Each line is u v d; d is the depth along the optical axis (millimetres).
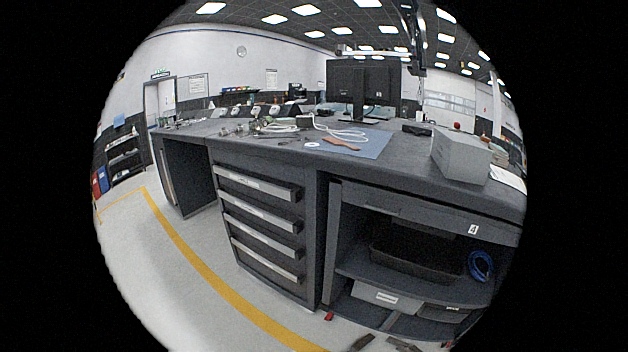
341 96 1256
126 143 2986
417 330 686
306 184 650
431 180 413
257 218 921
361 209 876
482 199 336
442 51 5342
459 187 374
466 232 406
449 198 393
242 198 933
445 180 407
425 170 465
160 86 6530
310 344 823
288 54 6834
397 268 697
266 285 1197
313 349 791
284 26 5262
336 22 4864
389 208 527
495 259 583
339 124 1116
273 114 1425
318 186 643
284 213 789
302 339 855
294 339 853
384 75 1037
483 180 368
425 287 604
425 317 741
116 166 2826
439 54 5924
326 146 645
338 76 1206
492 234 349
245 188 885
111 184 2505
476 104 8239
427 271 609
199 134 1012
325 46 8294
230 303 1053
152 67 2906
